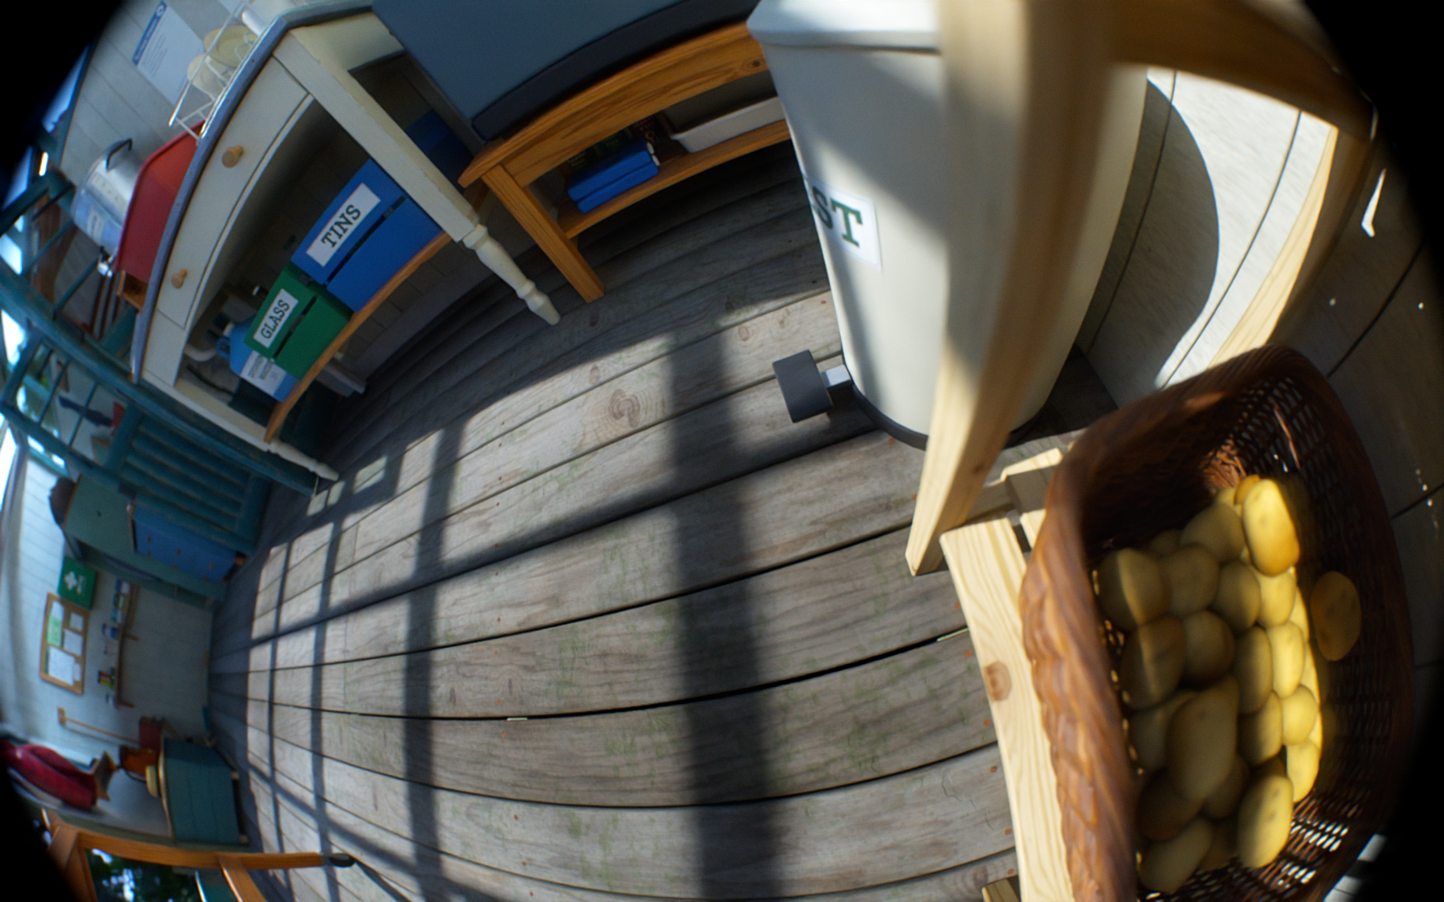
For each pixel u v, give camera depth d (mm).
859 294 316
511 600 584
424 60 315
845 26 117
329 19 206
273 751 774
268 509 1486
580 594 543
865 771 345
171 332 400
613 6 332
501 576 609
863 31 115
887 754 344
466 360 926
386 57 362
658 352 662
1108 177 132
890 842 303
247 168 283
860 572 426
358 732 621
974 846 269
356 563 836
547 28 339
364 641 706
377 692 635
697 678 445
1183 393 118
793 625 431
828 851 320
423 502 774
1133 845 68
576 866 391
